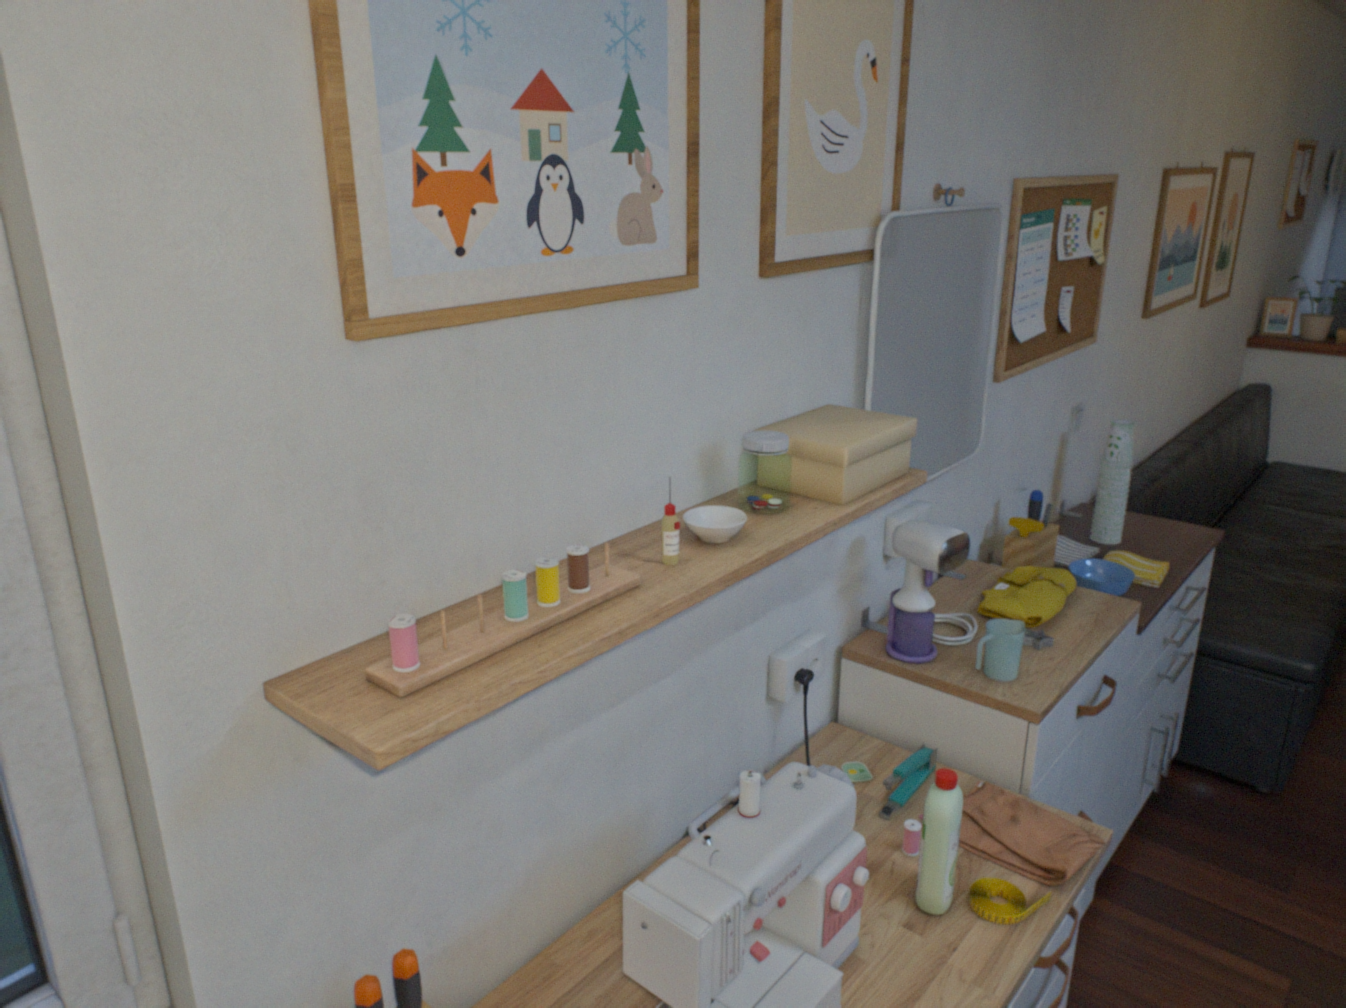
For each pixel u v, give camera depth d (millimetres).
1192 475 3537
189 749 965
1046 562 2486
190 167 855
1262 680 2884
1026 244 2300
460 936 1318
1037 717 1743
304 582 1025
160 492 892
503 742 1305
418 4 978
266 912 1073
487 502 1197
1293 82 4251
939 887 1474
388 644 1086
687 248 1368
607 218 1240
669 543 1284
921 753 1809
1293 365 4553
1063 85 2307
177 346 878
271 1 879
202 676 960
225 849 1018
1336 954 2388
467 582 1199
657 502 1453
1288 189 4577
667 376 1411
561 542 1312
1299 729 2953
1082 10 2302
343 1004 1185
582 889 1506
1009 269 2251
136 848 1013
